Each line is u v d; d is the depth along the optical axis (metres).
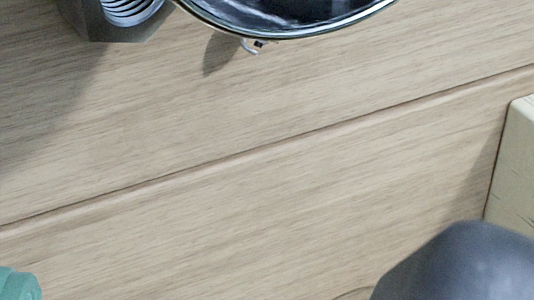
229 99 0.459
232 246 0.494
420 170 0.531
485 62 0.520
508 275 0.086
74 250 0.454
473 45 0.512
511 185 0.548
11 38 0.401
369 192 0.521
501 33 0.517
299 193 0.500
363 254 0.537
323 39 0.469
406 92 0.505
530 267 0.087
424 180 0.535
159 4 0.402
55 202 0.440
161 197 0.464
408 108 0.512
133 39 0.403
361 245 0.533
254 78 0.460
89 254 0.459
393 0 0.330
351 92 0.489
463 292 0.086
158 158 0.455
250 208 0.490
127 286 0.476
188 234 0.479
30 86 0.413
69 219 0.447
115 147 0.442
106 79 0.427
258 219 0.495
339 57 0.477
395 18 0.483
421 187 0.536
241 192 0.483
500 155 0.549
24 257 0.444
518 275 0.086
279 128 0.478
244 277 0.506
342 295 0.542
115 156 0.444
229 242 0.492
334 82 0.482
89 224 0.452
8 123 0.415
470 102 0.527
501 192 0.553
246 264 0.503
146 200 0.461
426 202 0.542
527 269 0.086
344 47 0.476
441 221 0.553
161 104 0.444
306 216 0.508
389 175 0.522
